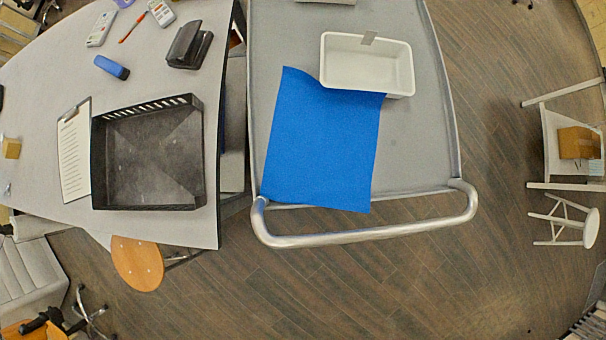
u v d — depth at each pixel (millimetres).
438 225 348
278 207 415
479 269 1287
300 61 437
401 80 426
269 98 437
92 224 487
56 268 1198
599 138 874
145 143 483
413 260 1287
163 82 487
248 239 1287
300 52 437
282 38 437
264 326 1287
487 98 1287
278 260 1287
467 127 1287
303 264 1287
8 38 760
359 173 436
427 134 437
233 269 1287
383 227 355
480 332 1287
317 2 437
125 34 478
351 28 437
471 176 1287
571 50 1287
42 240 1205
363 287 1287
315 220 1287
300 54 437
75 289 1287
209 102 487
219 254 1287
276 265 1287
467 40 1287
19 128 487
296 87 435
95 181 439
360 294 1287
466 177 1287
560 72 1287
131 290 1287
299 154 436
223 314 1287
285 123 436
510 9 1287
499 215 1287
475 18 1287
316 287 1287
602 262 1283
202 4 487
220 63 487
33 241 1096
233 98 1057
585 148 834
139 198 483
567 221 911
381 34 437
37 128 487
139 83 487
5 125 487
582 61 1287
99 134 454
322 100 436
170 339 1287
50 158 487
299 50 437
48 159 487
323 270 1287
